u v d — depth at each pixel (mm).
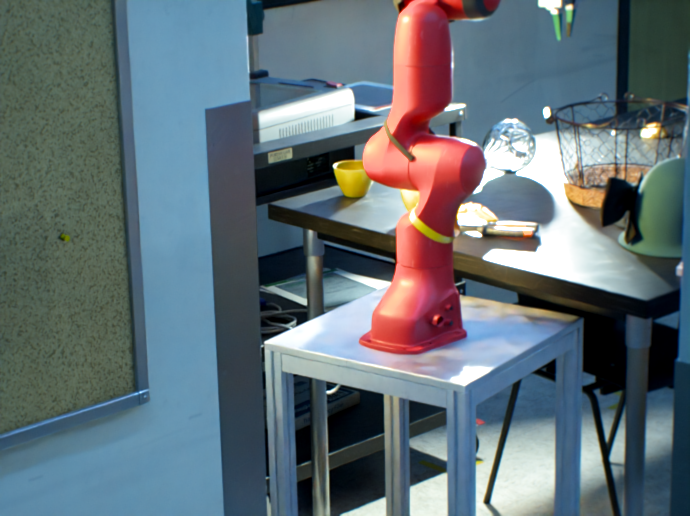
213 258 2915
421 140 3394
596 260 3640
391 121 3395
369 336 3480
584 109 6028
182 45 2784
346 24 5237
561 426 3624
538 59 5822
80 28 2638
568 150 4575
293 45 5120
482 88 5677
